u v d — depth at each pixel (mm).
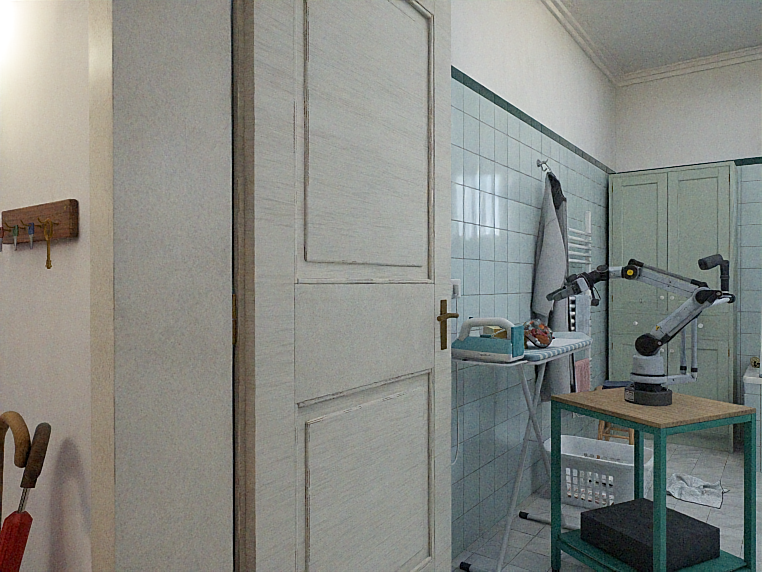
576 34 3529
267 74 1140
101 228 930
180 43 1003
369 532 1459
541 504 2828
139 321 940
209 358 1055
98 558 943
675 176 3850
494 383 2581
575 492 2794
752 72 3909
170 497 989
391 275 1559
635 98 4356
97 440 943
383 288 1498
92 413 952
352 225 1395
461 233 2314
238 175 1117
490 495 2550
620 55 3990
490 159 2539
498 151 2609
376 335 1471
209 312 1055
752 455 1923
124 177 918
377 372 1475
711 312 3728
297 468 1222
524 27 2885
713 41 3761
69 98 1027
